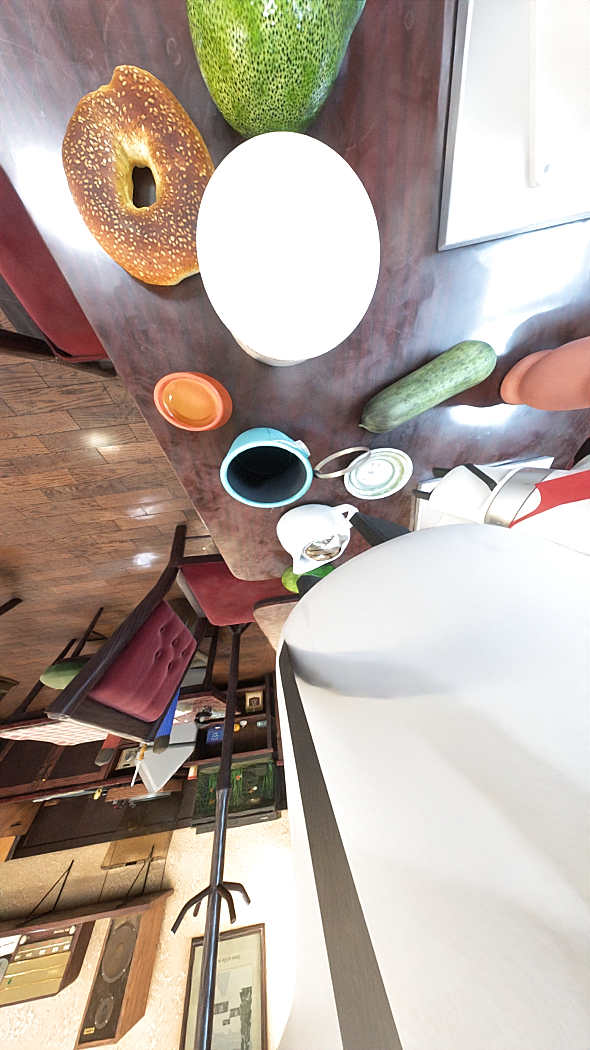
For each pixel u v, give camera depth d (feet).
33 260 1.044
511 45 0.478
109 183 0.506
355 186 0.419
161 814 6.425
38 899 5.489
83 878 5.674
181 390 0.714
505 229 0.646
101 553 3.827
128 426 2.645
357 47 0.482
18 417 2.465
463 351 0.751
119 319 0.701
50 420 2.517
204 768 6.445
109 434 2.676
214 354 0.782
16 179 0.533
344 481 1.092
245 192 0.410
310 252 0.465
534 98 0.514
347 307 0.525
